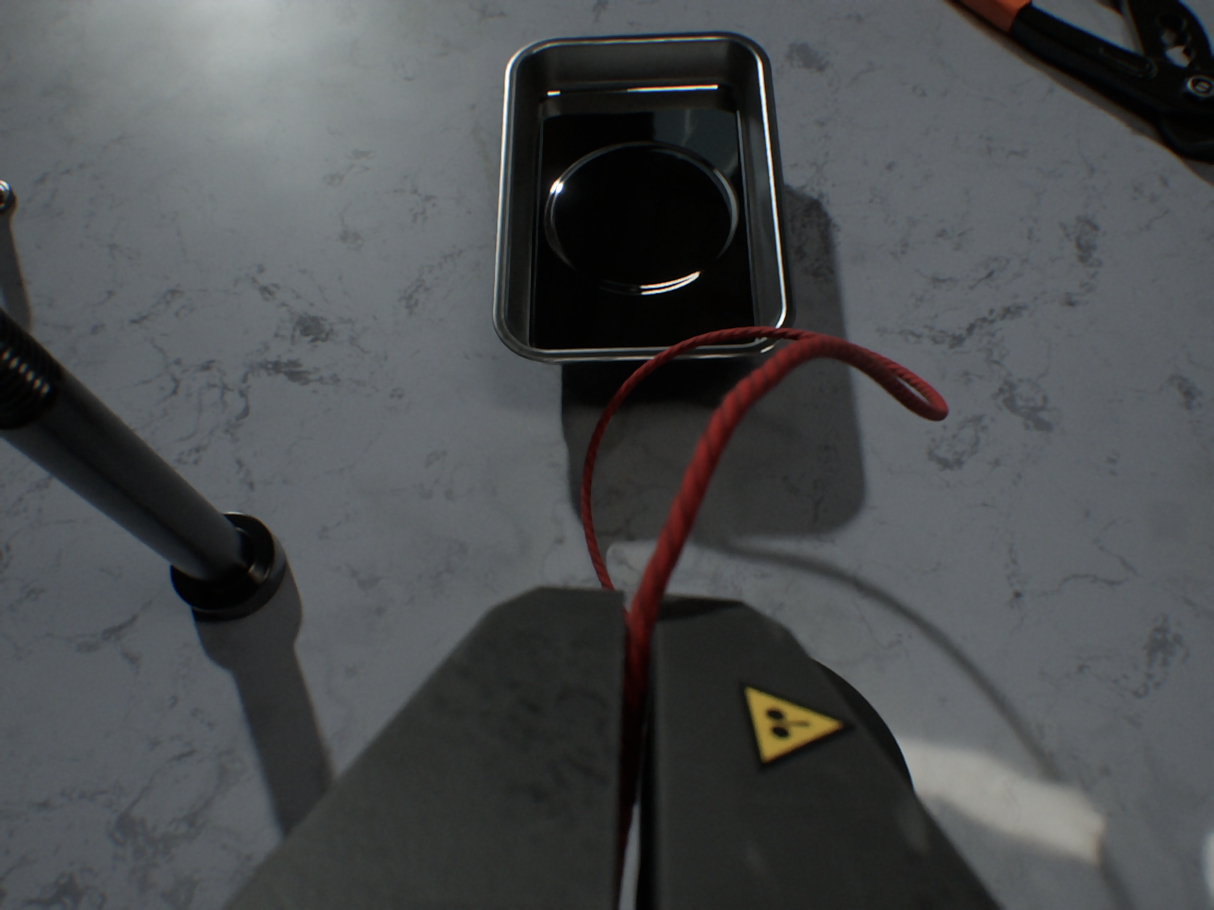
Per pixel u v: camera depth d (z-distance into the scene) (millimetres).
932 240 341
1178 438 304
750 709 94
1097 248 337
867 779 87
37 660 287
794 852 79
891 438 308
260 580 284
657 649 101
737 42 345
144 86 390
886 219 346
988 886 250
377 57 392
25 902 258
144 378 329
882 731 255
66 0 414
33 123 383
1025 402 312
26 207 364
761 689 97
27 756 274
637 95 359
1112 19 385
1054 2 391
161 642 288
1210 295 327
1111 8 388
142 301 343
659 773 86
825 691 98
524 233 325
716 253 324
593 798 83
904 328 326
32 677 284
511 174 322
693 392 318
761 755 88
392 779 83
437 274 343
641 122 353
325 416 319
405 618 288
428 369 326
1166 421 307
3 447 319
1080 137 359
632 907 251
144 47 400
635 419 314
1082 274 332
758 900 75
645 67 354
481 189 359
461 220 353
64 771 272
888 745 253
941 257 338
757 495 301
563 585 290
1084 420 308
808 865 78
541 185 342
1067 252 337
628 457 308
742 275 321
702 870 77
